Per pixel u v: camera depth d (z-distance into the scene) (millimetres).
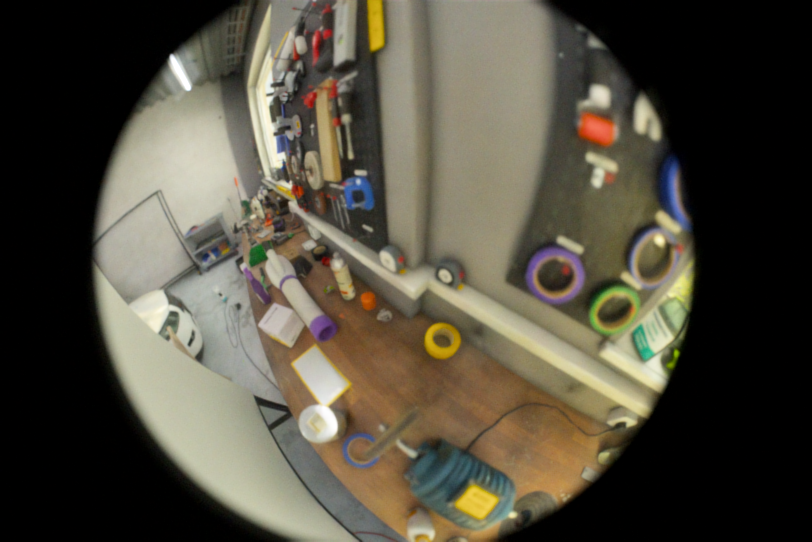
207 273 2402
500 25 93
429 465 181
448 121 280
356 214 569
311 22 207
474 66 176
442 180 368
